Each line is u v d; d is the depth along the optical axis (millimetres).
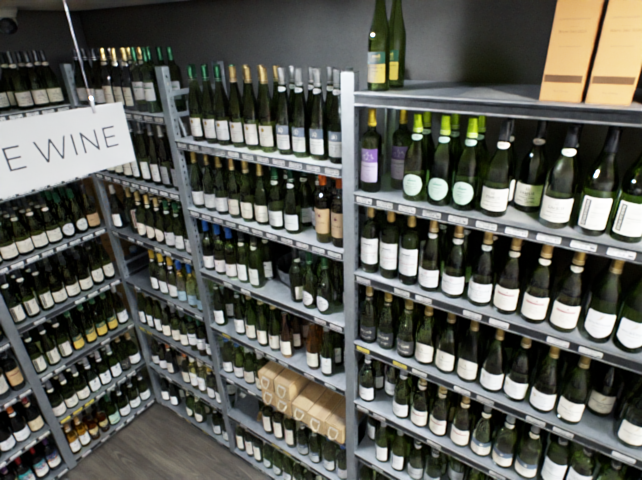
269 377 2371
